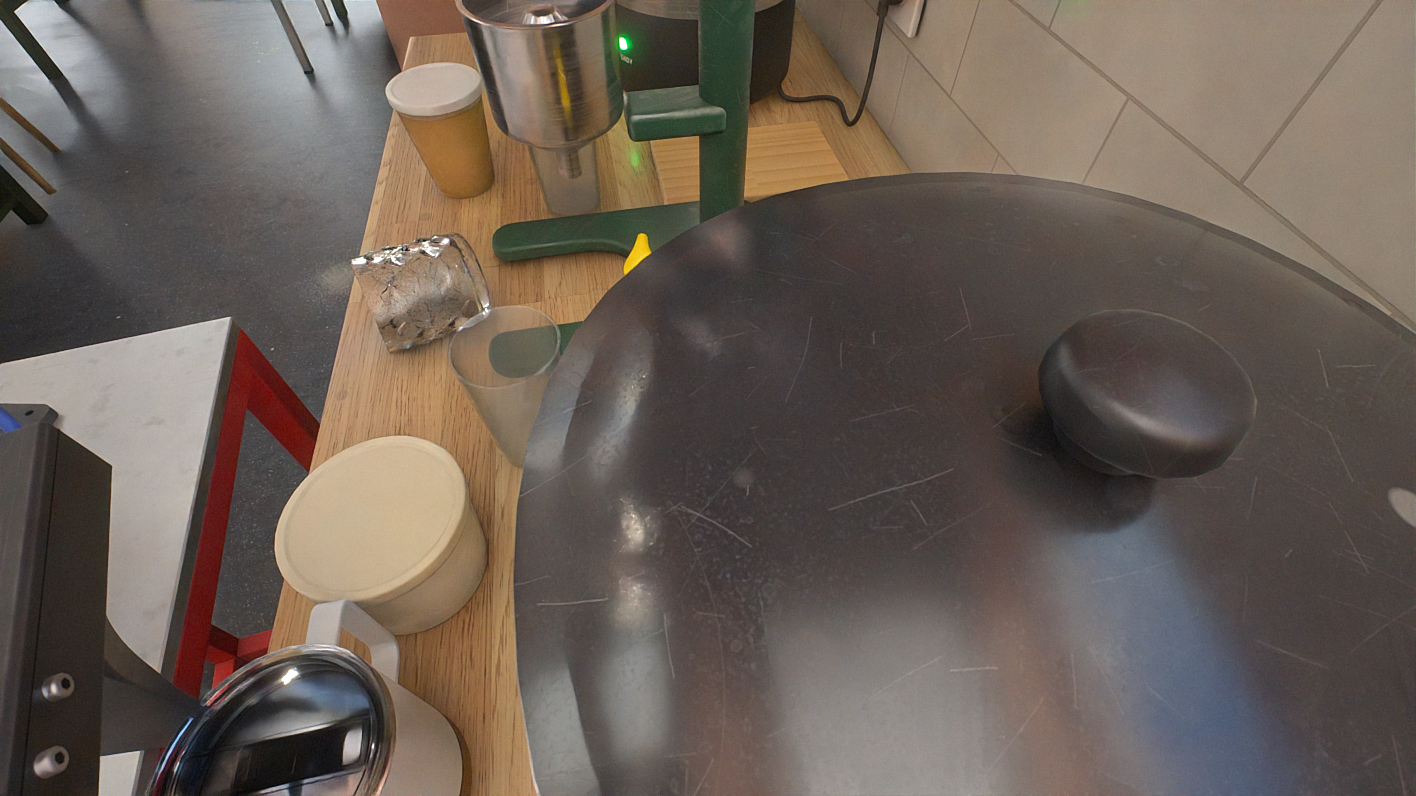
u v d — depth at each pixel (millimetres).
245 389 612
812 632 138
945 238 222
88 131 2470
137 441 526
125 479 503
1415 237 273
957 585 139
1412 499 154
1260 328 192
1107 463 151
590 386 197
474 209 663
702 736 131
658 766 131
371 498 364
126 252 2012
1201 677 127
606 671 143
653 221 614
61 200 2187
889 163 714
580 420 189
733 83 434
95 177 2273
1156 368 137
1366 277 293
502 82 387
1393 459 162
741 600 144
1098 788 118
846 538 148
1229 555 142
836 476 158
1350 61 287
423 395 509
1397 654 131
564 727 140
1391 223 280
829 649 135
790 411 173
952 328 187
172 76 2752
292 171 2293
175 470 508
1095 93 433
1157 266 211
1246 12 328
